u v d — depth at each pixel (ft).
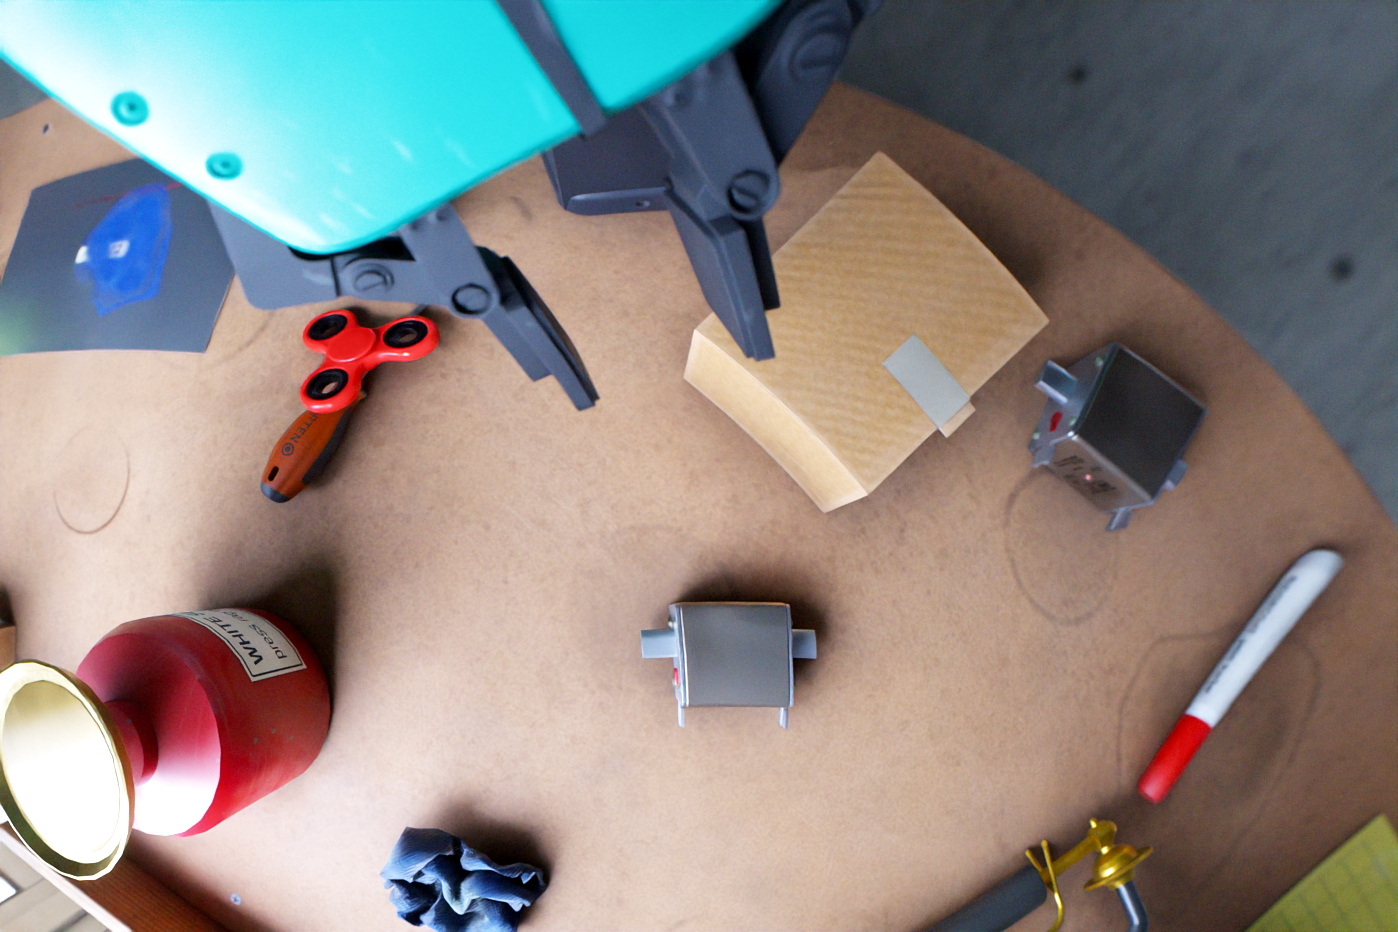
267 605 0.945
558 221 0.331
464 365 0.563
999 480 0.221
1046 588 0.248
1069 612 0.235
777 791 0.690
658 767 0.777
